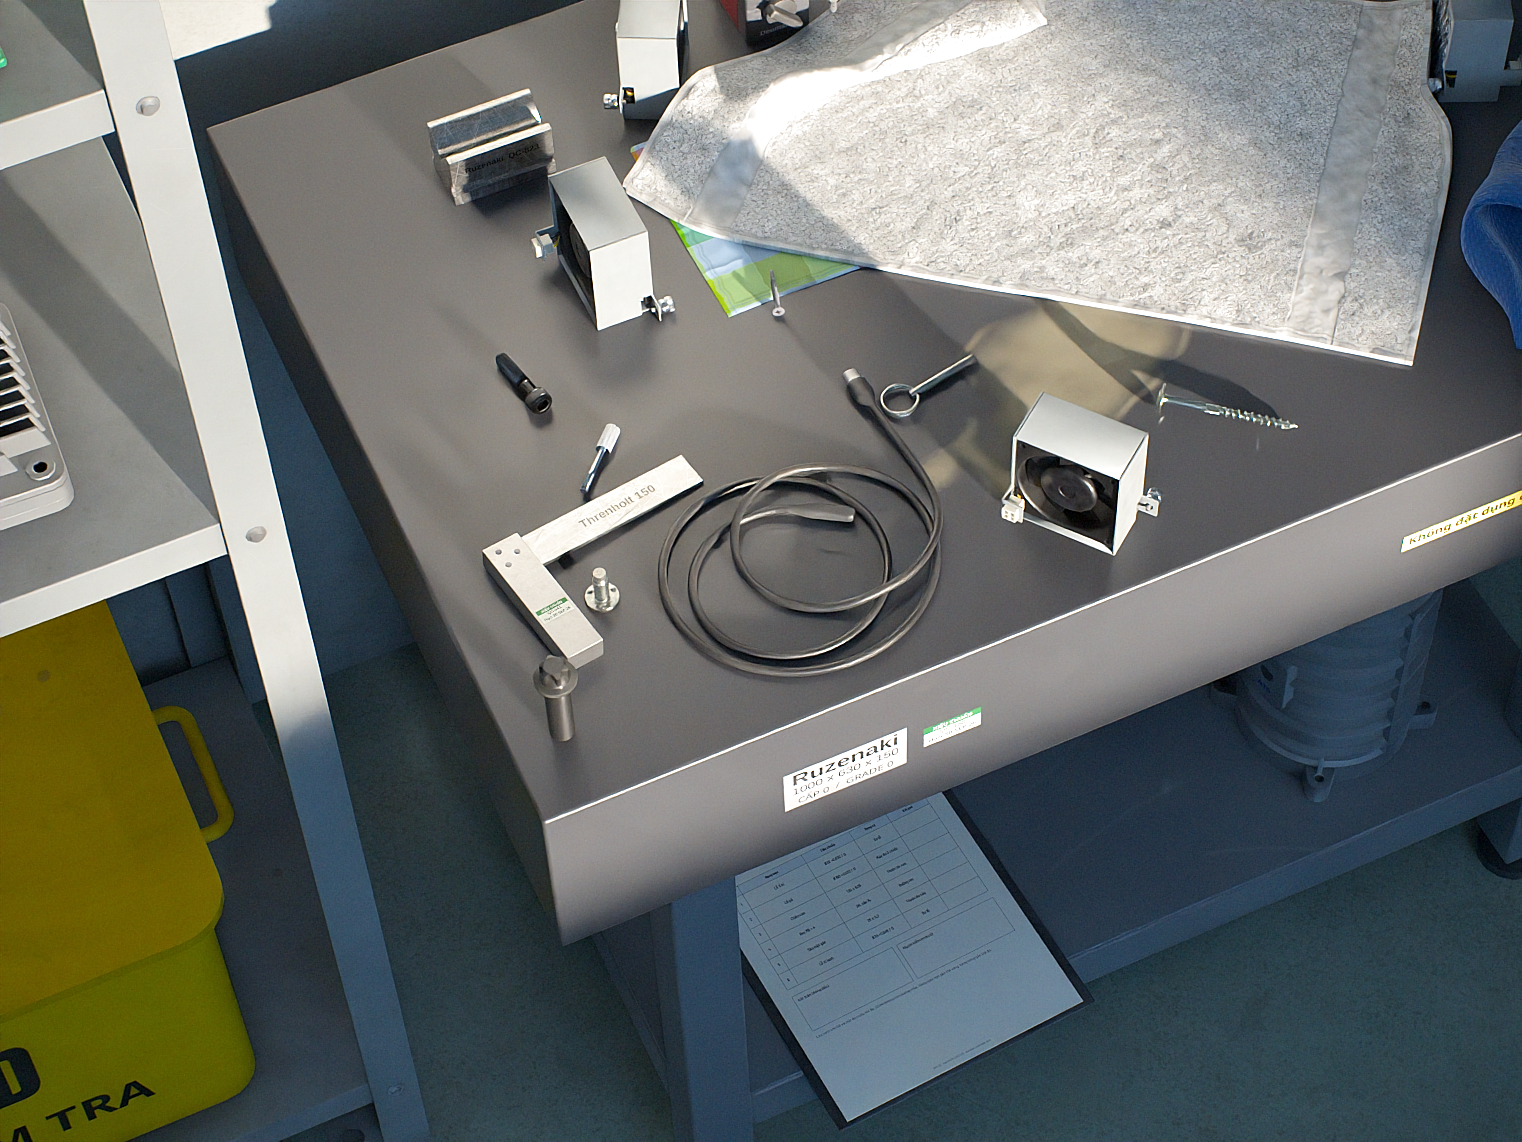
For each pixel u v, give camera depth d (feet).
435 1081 9.225
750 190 7.580
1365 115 7.674
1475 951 9.383
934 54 7.751
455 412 7.247
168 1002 8.290
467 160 7.504
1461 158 7.608
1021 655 6.938
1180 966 9.378
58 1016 8.127
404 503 7.105
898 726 6.939
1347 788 8.970
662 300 7.365
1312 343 7.291
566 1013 9.339
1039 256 7.447
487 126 7.588
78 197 7.376
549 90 7.805
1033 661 6.977
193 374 6.449
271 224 7.580
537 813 6.651
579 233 7.200
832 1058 8.519
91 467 6.932
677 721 6.763
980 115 7.695
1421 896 9.491
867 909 8.773
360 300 7.441
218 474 6.698
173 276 6.227
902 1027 8.566
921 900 8.785
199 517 6.849
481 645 6.885
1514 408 7.181
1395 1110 9.102
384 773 9.820
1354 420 7.173
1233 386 7.236
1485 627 9.265
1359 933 9.426
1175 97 7.719
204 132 8.169
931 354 7.309
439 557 7.019
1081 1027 9.273
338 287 7.465
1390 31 7.826
